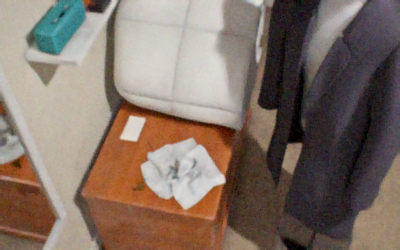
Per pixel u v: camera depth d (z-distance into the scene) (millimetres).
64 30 1216
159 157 1679
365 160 1226
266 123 2417
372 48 1063
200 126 1776
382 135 1135
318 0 1149
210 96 1634
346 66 1126
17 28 1187
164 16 1629
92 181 1630
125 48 1652
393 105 1069
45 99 1384
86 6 1356
